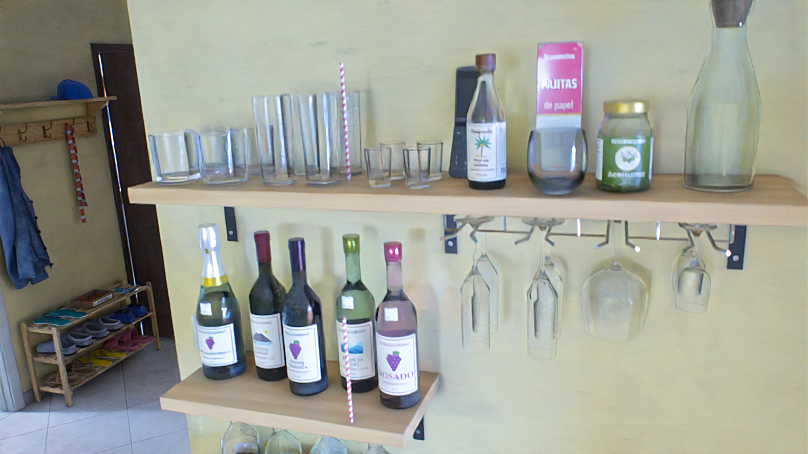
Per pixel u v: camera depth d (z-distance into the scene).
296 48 1.178
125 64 4.057
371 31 1.124
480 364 1.216
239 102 1.245
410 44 1.107
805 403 1.042
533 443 1.221
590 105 1.036
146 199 1.095
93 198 4.096
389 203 0.950
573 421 1.183
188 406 1.183
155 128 1.324
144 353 4.307
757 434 1.080
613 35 0.999
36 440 3.317
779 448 1.074
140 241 4.372
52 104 3.521
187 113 1.290
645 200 0.837
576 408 1.175
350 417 1.083
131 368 4.093
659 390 1.116
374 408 1.128
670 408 1.117
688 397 1.102
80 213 3.958
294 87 1.199
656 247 1.058
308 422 1.101
